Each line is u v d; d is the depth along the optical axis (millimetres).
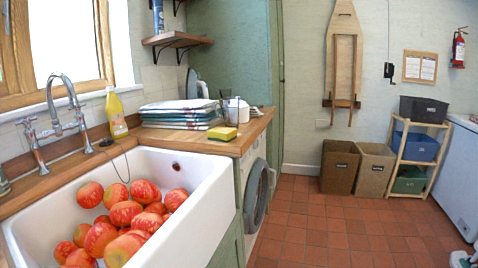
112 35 787
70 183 433
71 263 287
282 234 1252
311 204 1534
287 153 2008
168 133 720
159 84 1004
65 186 416
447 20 976
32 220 307
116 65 843
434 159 1319
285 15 1523
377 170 1378
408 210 1240
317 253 1055
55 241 359
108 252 241
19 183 340
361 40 1331
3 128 321
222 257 530
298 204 1553
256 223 1011
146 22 839
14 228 249
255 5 956
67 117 535
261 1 936
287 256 1066
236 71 1144
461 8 868
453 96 1174
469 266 570
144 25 832
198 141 614
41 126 443
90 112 627
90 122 631
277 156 1602
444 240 856
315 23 1462
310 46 1554
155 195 551
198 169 618
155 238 279
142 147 696
